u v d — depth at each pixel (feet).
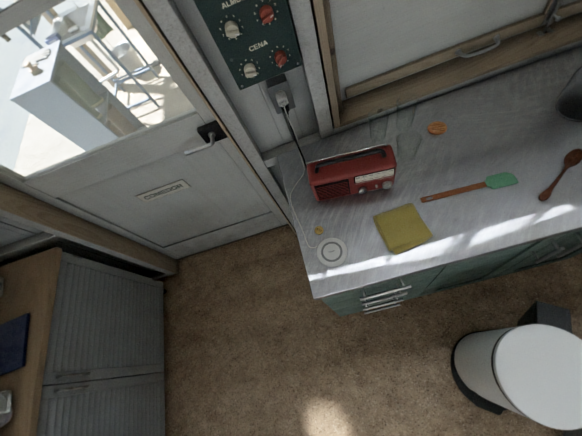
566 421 2.839
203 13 2.223
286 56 2.626
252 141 3.687
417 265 2.851
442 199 3.045
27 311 4.029
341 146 3.651
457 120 3.365
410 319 5.289
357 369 5.197
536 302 3.379
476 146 3.179
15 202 3.871
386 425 4.776
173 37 2.379
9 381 3.653
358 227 3.165
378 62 3.367
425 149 3.326
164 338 6.419
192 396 5.769
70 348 4.191
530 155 2.988
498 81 3.427
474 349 3.965
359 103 3.682
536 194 2.825
